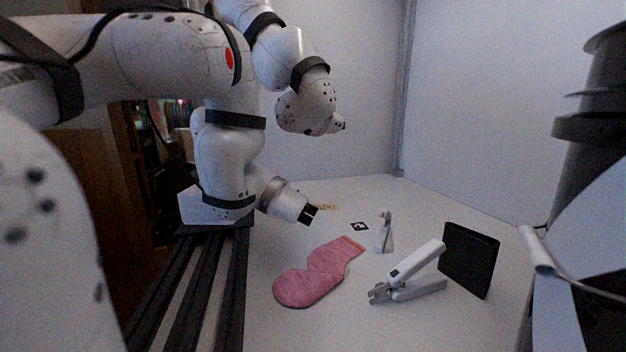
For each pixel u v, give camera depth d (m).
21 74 0.157
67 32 0.178
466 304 0.337
